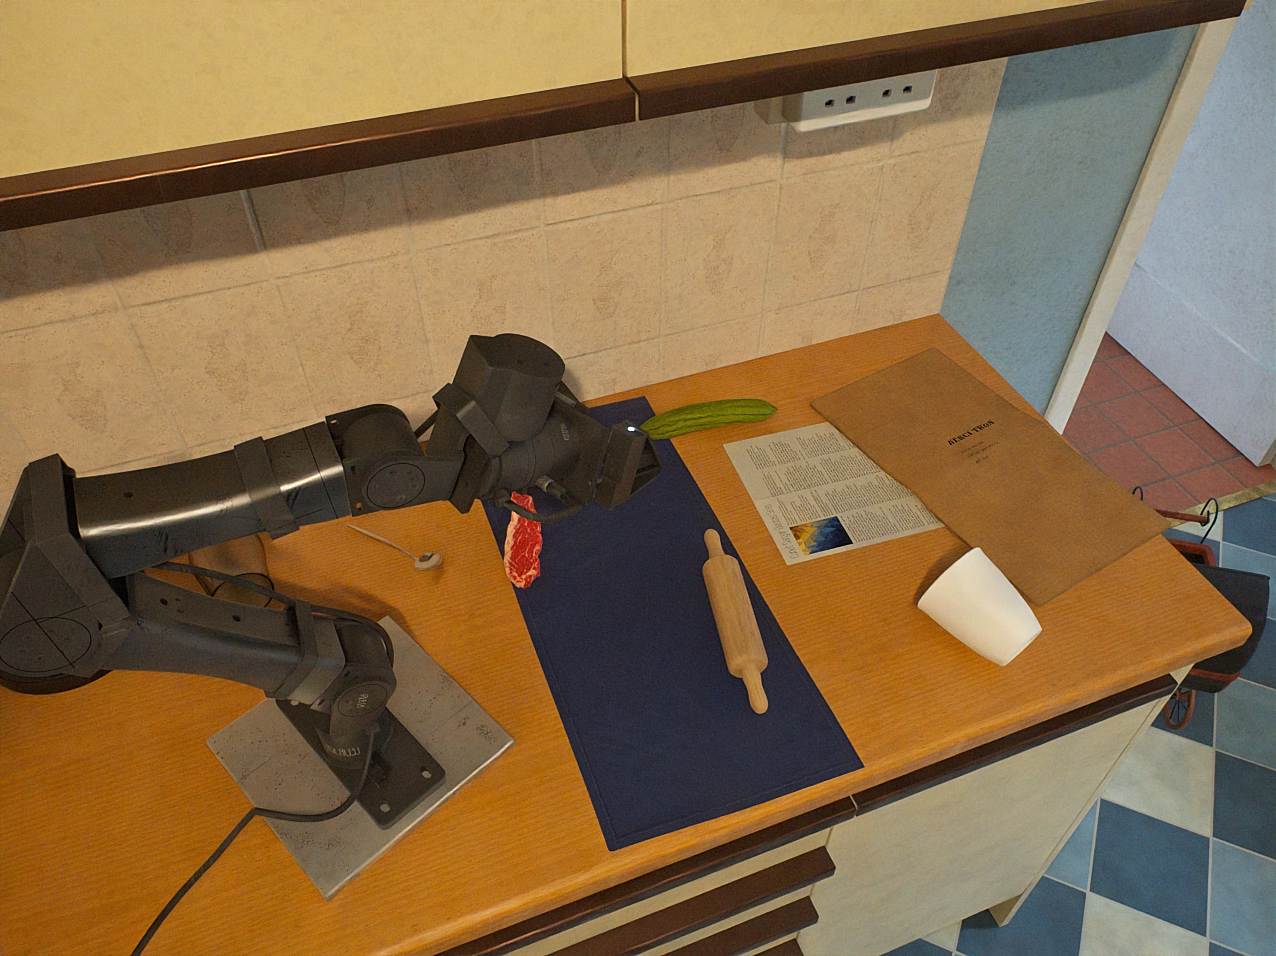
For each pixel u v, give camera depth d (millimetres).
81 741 963
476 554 1132
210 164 615
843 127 1172
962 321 1506
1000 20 780
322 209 1006
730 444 1263
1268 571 2283
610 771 941
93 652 680
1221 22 1270
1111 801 1882
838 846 1122
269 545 1141
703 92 706
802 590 1096
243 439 1161
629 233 1163
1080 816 1416
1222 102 2382
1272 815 1863
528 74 677
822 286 1337
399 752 932
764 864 1073
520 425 733
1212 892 1761
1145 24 811
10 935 834
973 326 1524
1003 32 766
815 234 1270
